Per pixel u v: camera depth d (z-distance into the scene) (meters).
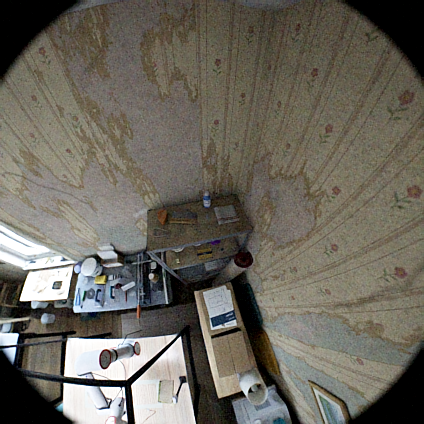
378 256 0.228
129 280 1.307
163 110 0.521
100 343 0.911
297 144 0.434
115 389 0.689
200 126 0.626
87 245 1.156
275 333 0.817
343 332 0.313
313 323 0.457
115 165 0.655
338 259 0.347
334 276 0.363
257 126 0.648
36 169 0.486
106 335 1.358
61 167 0.542
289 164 0.502
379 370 0.177
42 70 0.242
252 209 0.936
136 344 0.853
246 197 0.997
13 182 0.466
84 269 1.189
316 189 0.401
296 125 0.411
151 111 0.510
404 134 0.143
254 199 0.878
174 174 0.820
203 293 1.091
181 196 0.988
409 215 0.161
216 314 0.987
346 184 0.295
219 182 0.973
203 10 0.263
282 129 0.485
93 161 0.592
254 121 0.661
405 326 0.150
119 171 0.691
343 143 0.274
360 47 0.146
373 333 0.219
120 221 1.020
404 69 0.102
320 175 0.374
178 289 1.944
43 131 0.388
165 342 0.996
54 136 0.425
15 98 0.252
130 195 0.849
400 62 0.102
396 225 0.187
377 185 0.217
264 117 0.571
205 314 0.989
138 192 0.850
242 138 0.733
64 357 1.027
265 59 0.422
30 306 1.344
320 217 0.404
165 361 0.894
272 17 0.293
